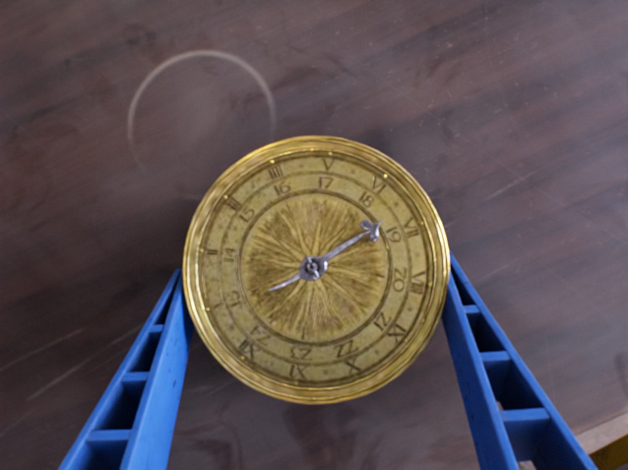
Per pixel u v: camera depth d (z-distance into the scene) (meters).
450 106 0.179
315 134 0.183
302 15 0.188
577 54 0.177
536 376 0.169
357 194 0.135
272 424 0.175
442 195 0.177
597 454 0.359
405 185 0.133
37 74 0.195
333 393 0.129
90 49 0.194
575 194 0.173
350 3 0.186
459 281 0.131
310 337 0.132
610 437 0.920
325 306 0.133
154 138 0.188
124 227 0.186
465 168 0.177
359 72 0.184
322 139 0.135
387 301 0.131
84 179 0.190
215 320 0.135
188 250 0.136
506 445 0.092
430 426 0.170
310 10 0.187
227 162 0.185
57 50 0.195
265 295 0.134
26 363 0.185
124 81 0.192
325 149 0.136
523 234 0.173
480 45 0.180
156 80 0.190
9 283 0.189
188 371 0.180
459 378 0.122
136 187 0.187
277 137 0.184
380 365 0.130
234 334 0.134
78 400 0.182
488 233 0.174
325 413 0.174
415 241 0.132
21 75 0.196
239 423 0.176
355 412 0.173
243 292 0.135
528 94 0.177
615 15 0.177
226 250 0.136
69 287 0.186
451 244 0.175
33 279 0.188
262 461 0.174
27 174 0.192
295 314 0.133
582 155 0.174
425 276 0.131
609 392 0.166
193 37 0.191
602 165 0.173
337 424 0.173
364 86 0.183
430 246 0.132
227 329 0.135
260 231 0.136
